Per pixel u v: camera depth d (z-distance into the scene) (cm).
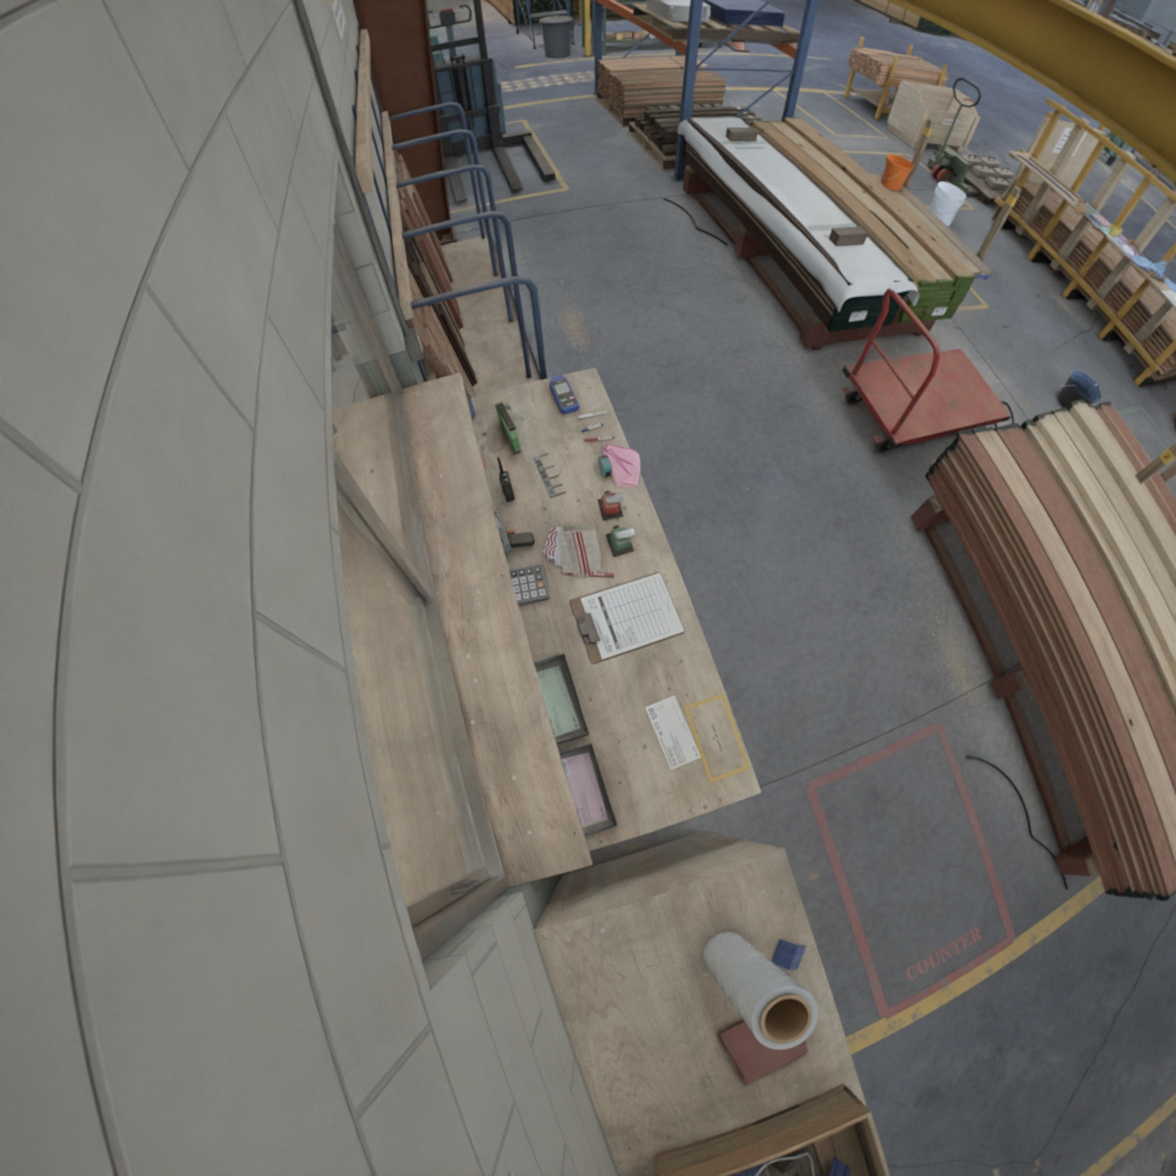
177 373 36.2
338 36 149.6
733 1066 100.2
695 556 289.9
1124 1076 157.1
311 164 90.3
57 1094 10.4
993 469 230.8
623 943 114.6
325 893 38.0
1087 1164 139.0
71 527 22.4
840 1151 86.8
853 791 238.4
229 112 49.5
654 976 110.9
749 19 314.1
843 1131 89.2
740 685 261.8
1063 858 206.1
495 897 118.7
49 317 21.6
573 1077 91.6
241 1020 22.1
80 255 24.2
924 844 225.2
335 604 63.4
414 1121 32.6
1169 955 181.6
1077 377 331.5
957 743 244.9
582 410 217.2
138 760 23.4
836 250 298.3
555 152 476.9
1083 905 202.1
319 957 32.9
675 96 483.2
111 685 23.0
